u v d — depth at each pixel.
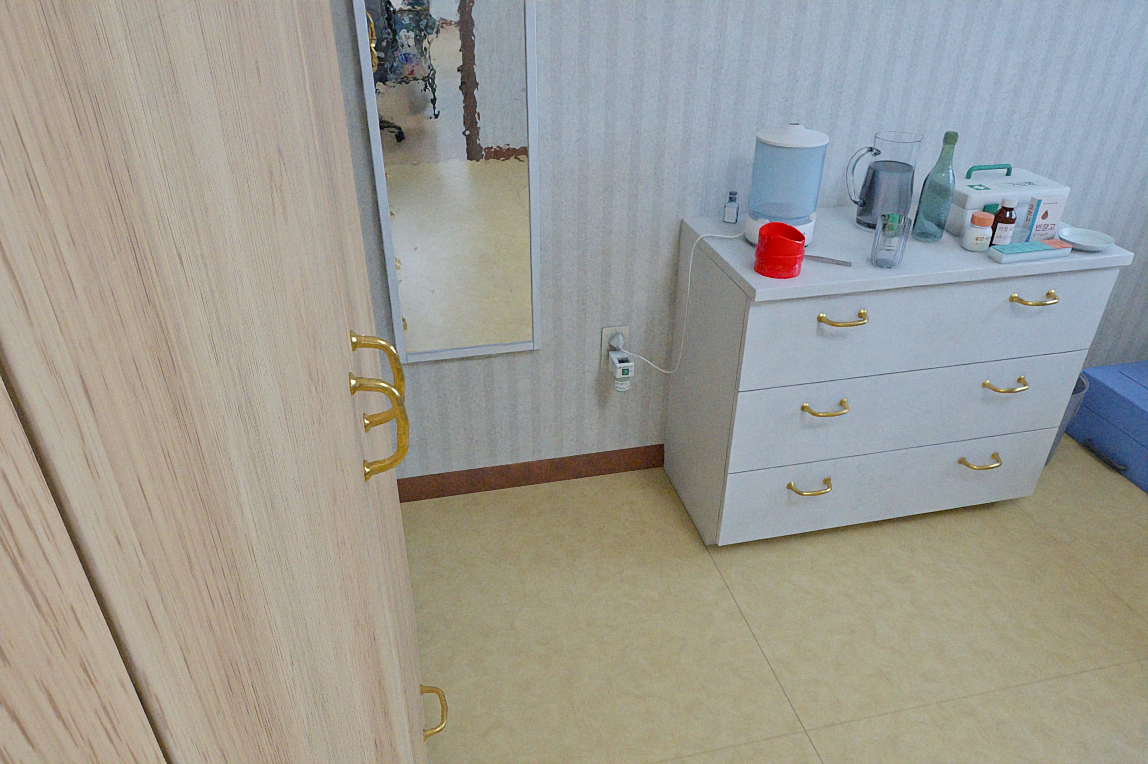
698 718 1.597
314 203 0.566
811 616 1.829
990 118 1.989
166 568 0.171
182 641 0.176
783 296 1.590
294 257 0.429
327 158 0.727
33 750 0.109
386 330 1.916
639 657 1.728
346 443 0.600
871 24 1.800
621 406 2.186
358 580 0.573
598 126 1.779
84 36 0.158
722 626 1.803
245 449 0.259
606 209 1.884
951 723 1.588
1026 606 1.857
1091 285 1.783
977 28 1.861
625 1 1.659
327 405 0.504
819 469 1.886
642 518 2.124
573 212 1.869
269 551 0.278
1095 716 1.603
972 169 1.866
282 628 0.285
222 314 0.248
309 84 0.632
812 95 1.854
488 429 2.127
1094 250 1.725
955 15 1.833
